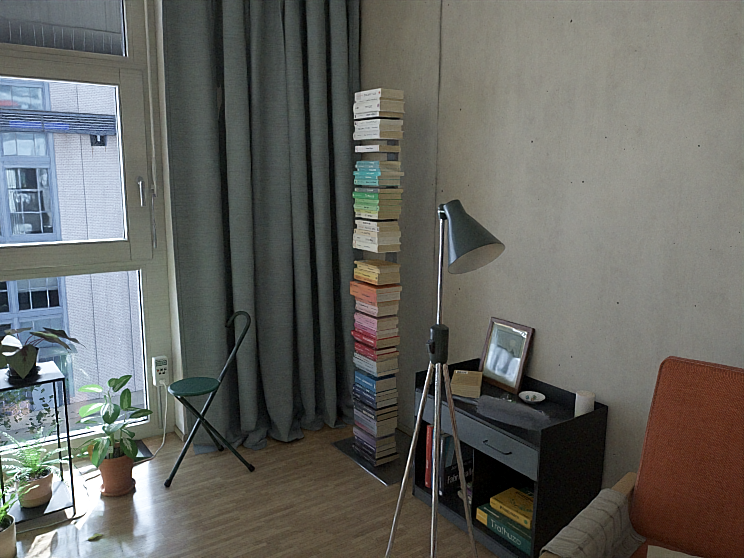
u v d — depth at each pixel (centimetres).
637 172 209.5
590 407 223.6
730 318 188.2
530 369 258.5
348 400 352.3
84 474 289.0
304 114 317.0
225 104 295.6
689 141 193.6
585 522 153.4
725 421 159.5
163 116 302.2
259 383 336.6
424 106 300.5
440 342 162.0
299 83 311.7
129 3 291.1
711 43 185.3
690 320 198.8
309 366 333.5
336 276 357.0
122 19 294.2
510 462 218.3
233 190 300.4
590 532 149.1
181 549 233.0
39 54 273.3
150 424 328.8
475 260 156.7
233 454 310.9
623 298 218.5
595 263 226.9
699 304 195.8
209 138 293.7
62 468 273.8
